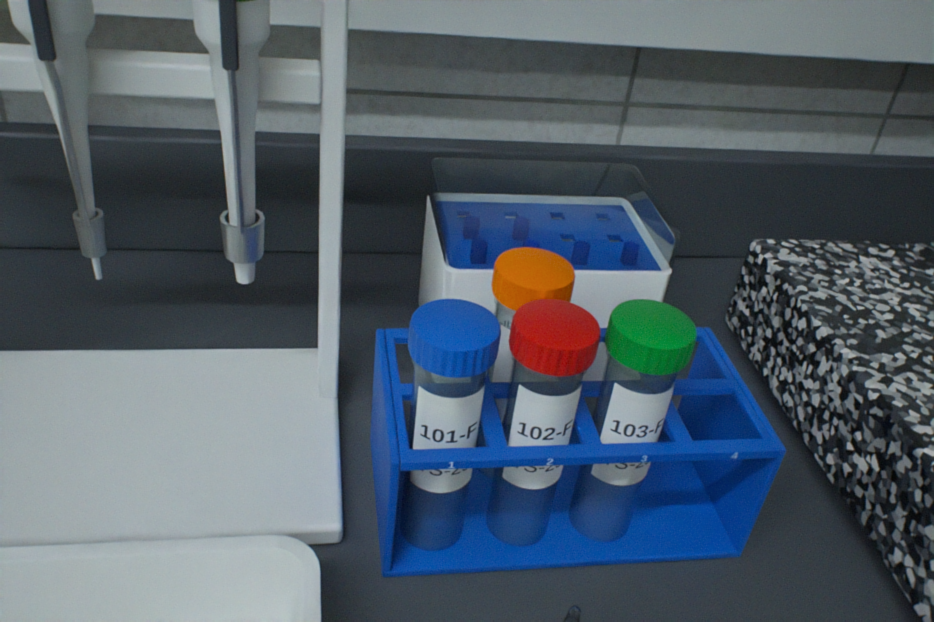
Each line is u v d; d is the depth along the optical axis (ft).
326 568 1.232
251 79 1.079
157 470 1.296
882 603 1.289
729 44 1.730
